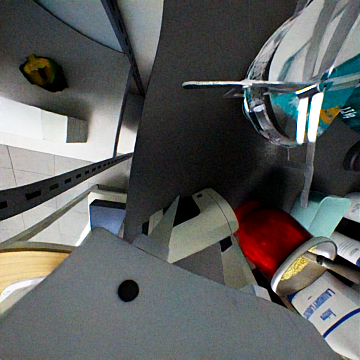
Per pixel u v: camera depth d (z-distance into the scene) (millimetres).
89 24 307
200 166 168
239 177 184
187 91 137
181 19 111
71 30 329
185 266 223
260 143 174
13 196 127
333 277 279
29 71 313
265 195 205
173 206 116
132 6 241
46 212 968
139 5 235
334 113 95
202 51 124
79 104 388
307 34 72
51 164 865
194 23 114
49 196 177
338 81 80
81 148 436
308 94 83
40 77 310
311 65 78
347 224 310
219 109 149
